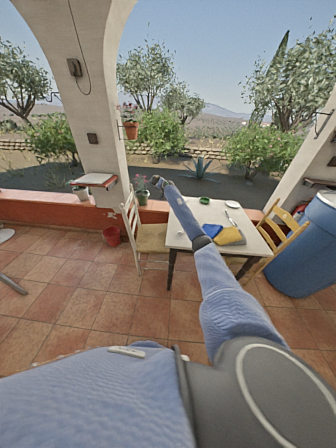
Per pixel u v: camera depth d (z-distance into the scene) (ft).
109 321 3.445
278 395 0.350
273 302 4.076
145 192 5.190
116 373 0.432
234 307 0.713
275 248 3.315
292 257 3.709
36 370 0.401
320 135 3.264
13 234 5.657
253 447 0.273
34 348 2.874
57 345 2.959
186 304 3.928
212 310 0.778
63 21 2.235
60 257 4.932
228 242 2.554
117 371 0.449
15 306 3.507
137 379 0.394
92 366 0.449
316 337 3.358
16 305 3.528
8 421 0.182
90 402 0.259
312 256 3.263
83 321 3.392
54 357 2.793
